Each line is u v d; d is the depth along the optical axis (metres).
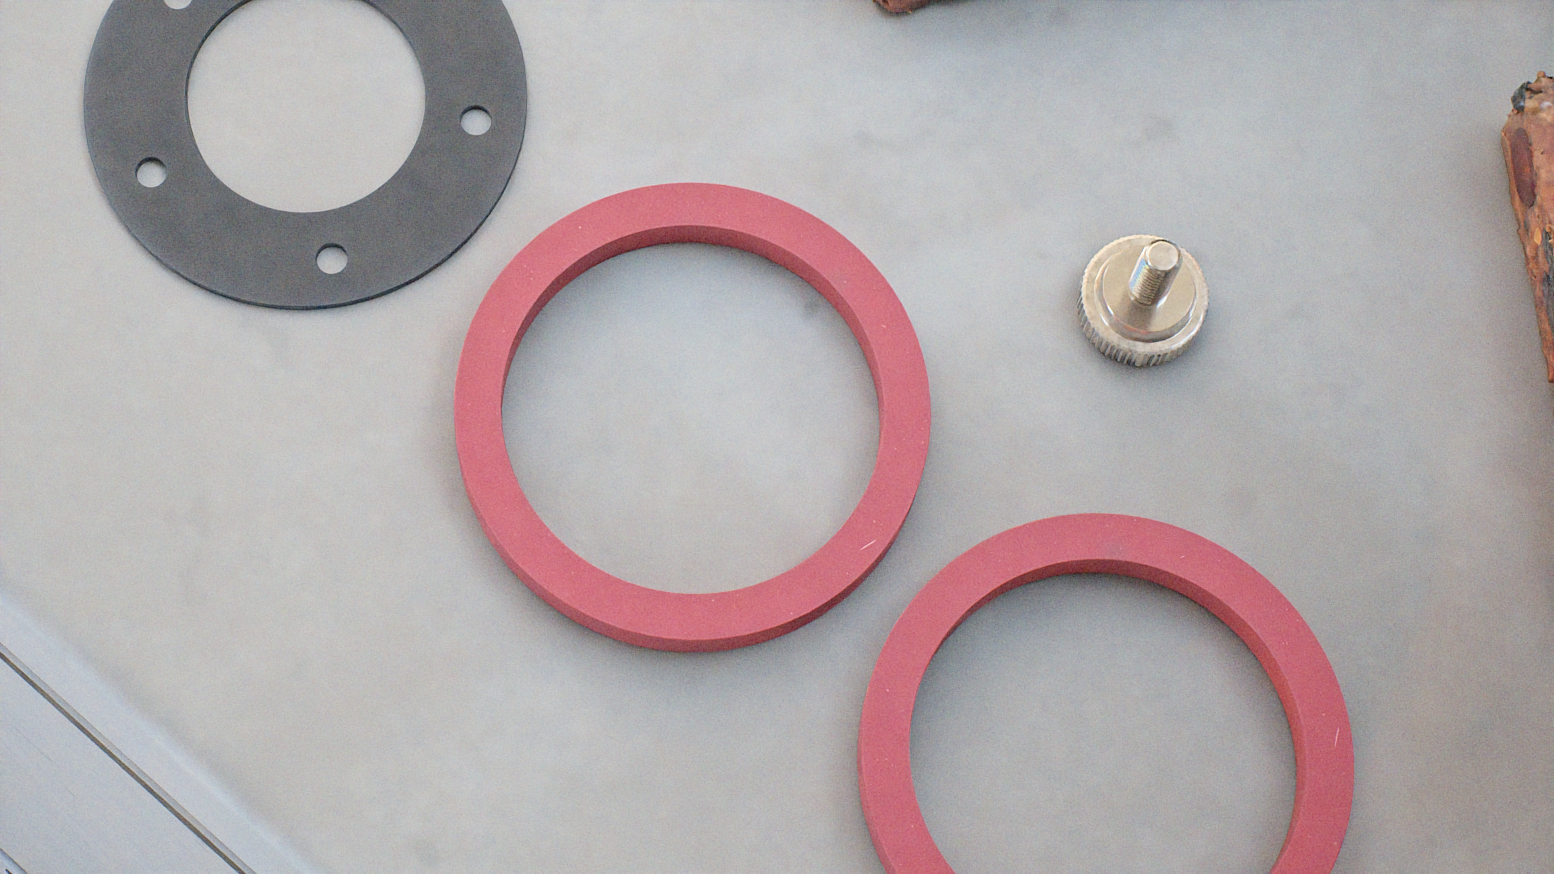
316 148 0.607
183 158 0.604
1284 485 0.588
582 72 0.611
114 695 0.580
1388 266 0.600
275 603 0.582
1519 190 0.598
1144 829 0.571
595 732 0.575
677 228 0.594
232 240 0.600
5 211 0.603
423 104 0.609
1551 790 0.573
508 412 0.592
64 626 0.582
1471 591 0.583
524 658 0.579
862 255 0.591
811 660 0.579
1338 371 0.594
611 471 0.589
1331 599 0.582
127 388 0.593
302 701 0.577
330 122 0.608
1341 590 0.583
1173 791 0.572
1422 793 0.572
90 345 0.596
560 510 0.587
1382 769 0.574
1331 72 0.611
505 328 0.588
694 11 0.614
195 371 0.594
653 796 0.572
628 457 0.590
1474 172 0.605
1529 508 0.587
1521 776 0.573
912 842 0.560
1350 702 0.577
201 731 0.576
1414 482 0.588
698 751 0.575
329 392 0.593
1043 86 0.610
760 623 0.572
